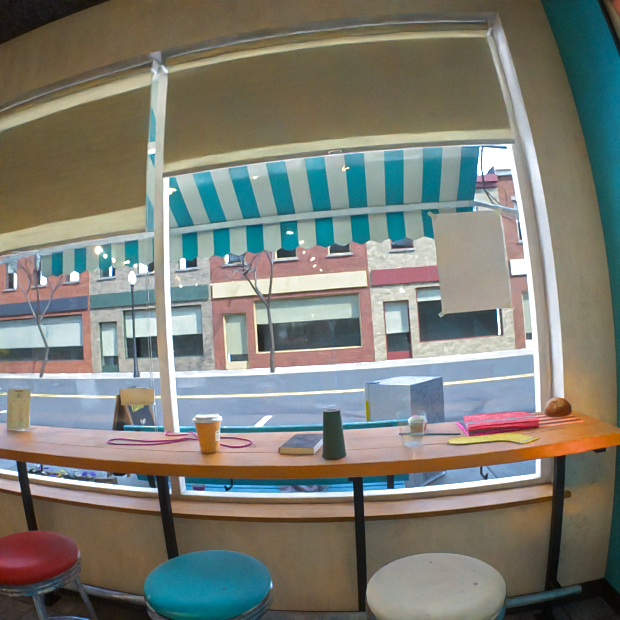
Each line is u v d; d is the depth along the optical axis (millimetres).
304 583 1549
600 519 1405
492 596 787
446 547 1488
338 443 1193
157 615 848
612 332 1460
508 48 1597
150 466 1203
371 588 910
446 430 1383
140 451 1335
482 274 1693
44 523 1721
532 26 1580
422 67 1718
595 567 1386
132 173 1859
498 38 1679
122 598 1394
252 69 1823
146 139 1864
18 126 1999
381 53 1749
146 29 1829
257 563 1063
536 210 1628
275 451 1306
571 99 1539
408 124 1707
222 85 1835
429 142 1682
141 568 1642
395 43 1746
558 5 1441
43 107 1984
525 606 1410
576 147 1526
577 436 1074
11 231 1941
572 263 1502
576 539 1413
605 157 1387
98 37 1870
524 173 1616
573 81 1503
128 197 1852
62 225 1894
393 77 1730
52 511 1719
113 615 1564
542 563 1425
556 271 1510
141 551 1647
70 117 1947
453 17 1672
